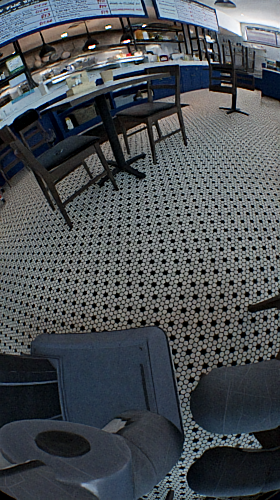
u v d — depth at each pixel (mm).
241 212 965
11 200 1686
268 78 2357
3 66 1353
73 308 829
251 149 1346
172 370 462
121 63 2049
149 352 444
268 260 772
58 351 474
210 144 1467
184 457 340
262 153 1292
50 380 373
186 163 1329
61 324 788
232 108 1995
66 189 1458
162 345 488
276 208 933
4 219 1488
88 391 392
